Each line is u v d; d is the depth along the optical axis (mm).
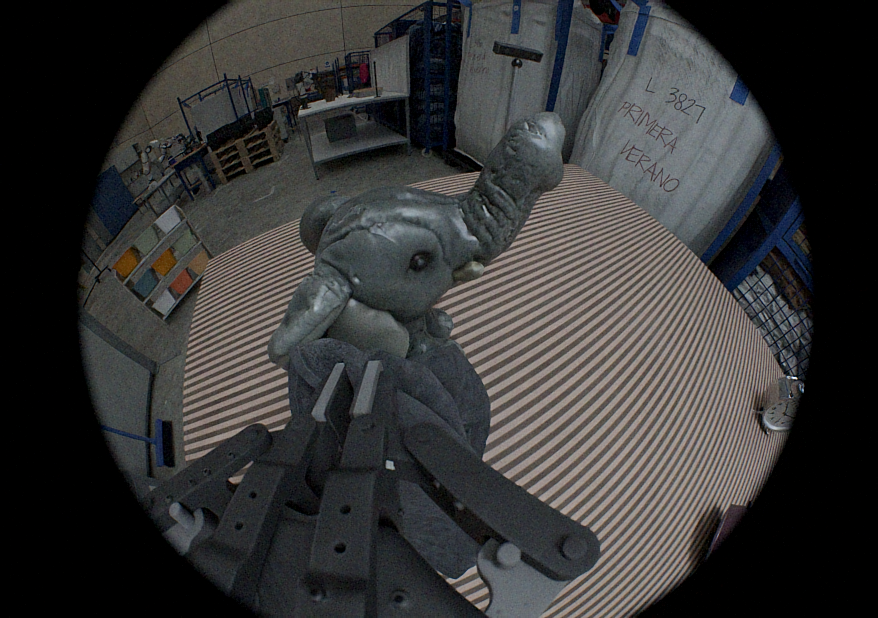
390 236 119
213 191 2449
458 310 342
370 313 139
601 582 110
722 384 245
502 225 129
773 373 226
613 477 195
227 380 250
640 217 571
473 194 129
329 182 2138
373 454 54
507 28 906
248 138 2561
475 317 335
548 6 654
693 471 171
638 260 437
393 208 120
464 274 147
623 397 258
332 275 122
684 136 532
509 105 463
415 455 54
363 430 62
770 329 346
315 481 59
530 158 100
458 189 565
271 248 424
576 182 664
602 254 437
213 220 1858
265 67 4649
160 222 798
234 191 2292
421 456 54
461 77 1526
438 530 161
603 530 155
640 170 796
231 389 244
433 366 182
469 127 1719
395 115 2750
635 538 137
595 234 481
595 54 958
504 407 259
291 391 121
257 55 4080
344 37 5230
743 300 456
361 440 59
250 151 2634
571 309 348
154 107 2615
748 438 165
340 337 145
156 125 3167
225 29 2450
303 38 4511
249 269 387
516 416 252
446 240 133
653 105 583
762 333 382
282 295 349
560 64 833
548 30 793
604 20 867
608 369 285
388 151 2679
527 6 700
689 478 166
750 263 393
